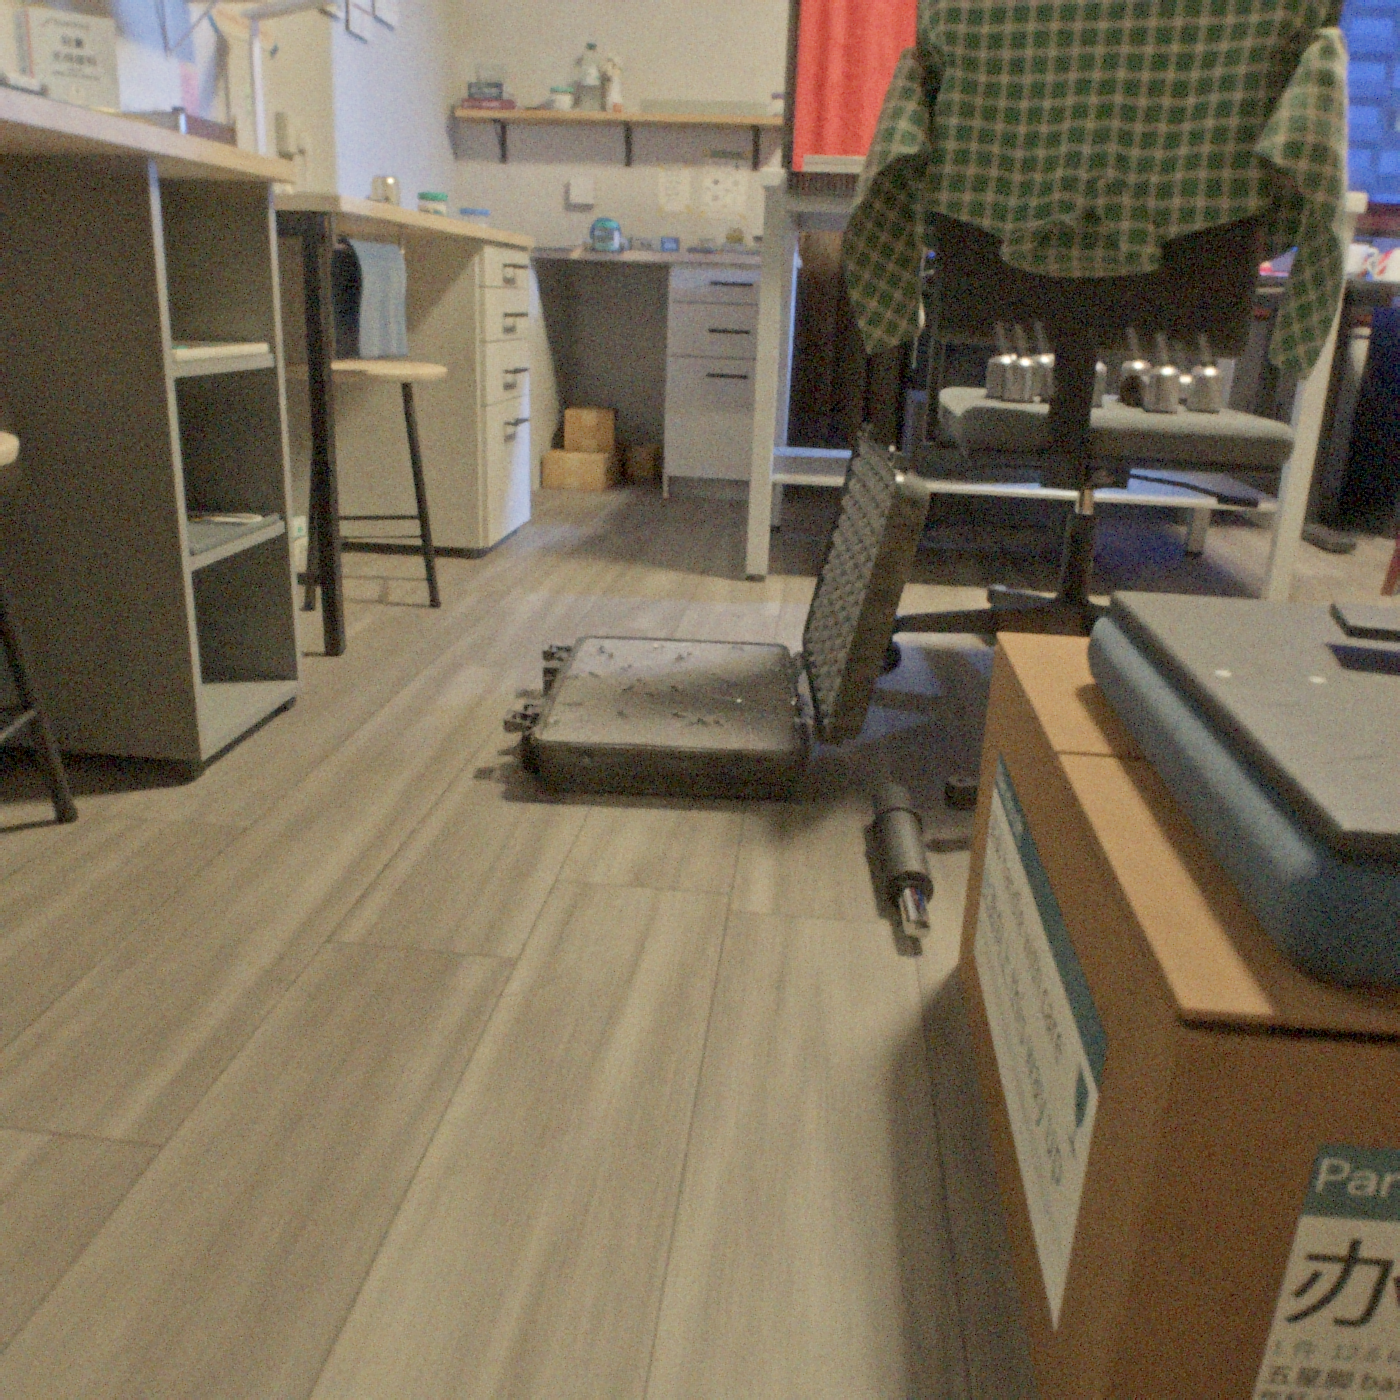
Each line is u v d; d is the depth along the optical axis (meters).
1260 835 0.546
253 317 1.606
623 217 4.066
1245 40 1.405
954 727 1.816
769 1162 0.878
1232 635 0.787
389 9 3.327
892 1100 0.952
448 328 2.654
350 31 3.119
